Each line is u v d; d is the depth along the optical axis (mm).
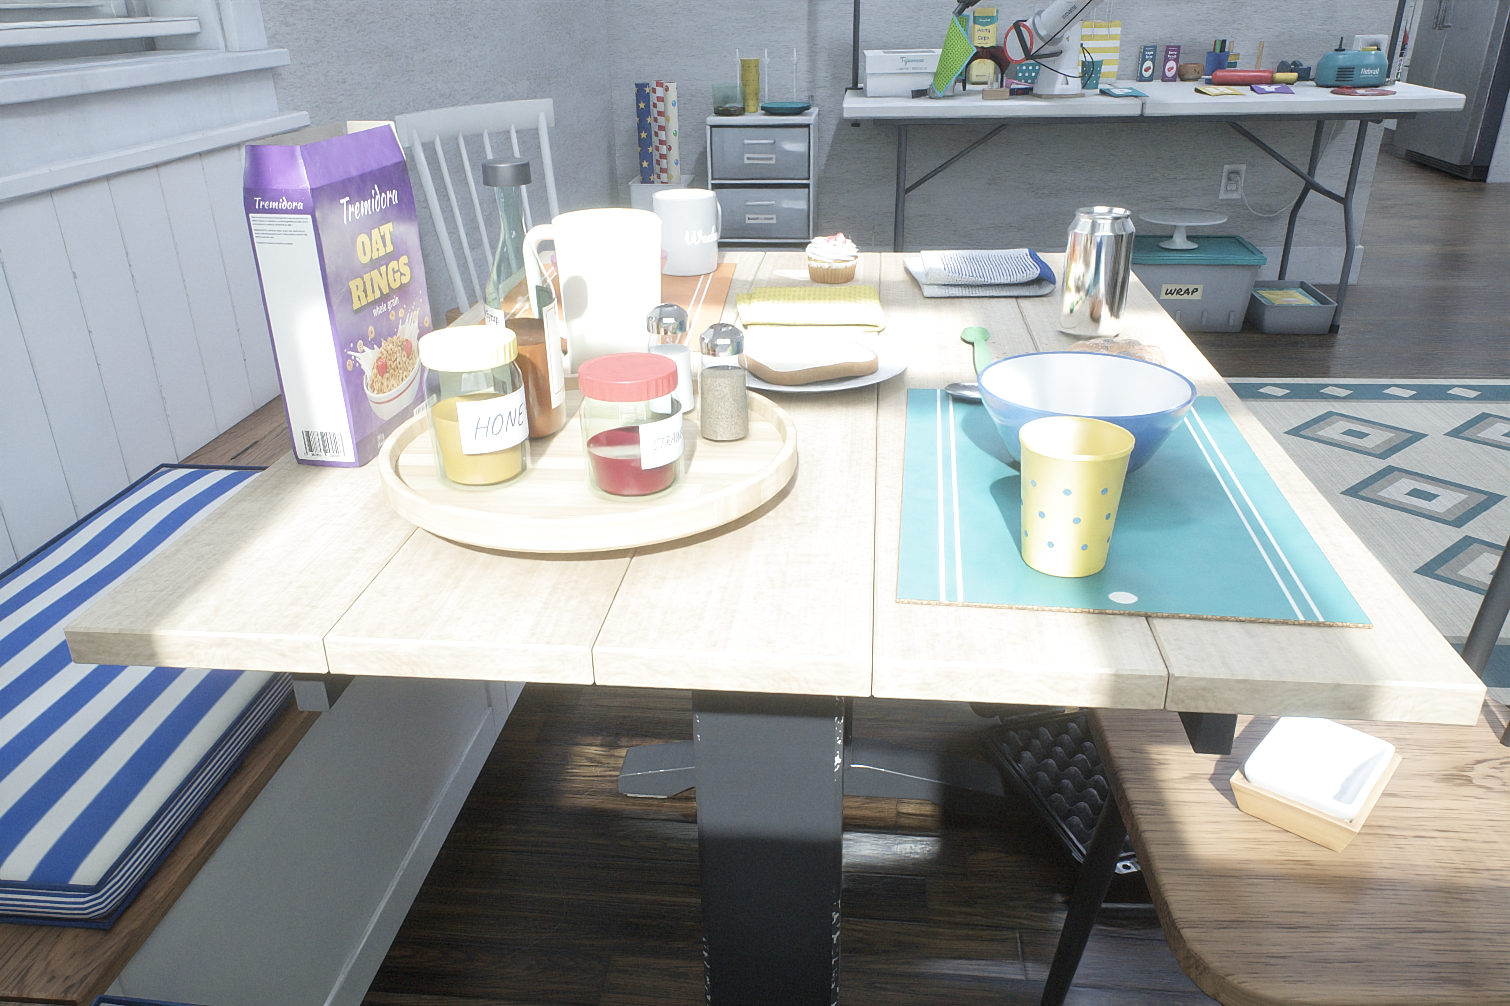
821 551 762
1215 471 865
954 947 1432
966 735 1830
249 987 1043
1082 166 4339
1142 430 787
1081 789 1651
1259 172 4286
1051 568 716
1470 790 988
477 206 2524
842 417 995
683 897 1517
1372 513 2545
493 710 1677
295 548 779
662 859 1583
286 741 1059
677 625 677
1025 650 646
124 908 860
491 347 749
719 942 1008
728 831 955
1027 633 662
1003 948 1430
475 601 708
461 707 1561
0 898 839
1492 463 2789
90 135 1490
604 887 1536
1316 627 664
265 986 1071
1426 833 940
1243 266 3737
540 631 673
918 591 703
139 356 1578
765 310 1278
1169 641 652
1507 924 851
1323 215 4326
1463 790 989
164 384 1634
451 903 1515
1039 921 1469
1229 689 624
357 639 671
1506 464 2782
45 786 924
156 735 982
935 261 1441
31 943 838
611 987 1384
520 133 3302
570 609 697
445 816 1498
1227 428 946
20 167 1373
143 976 880
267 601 713
